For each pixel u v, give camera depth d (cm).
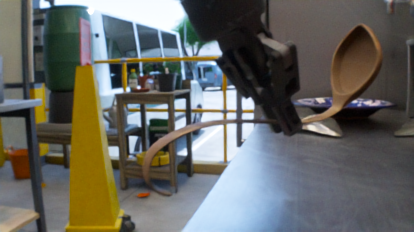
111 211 211.1
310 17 112.6
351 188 36.1
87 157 208.8
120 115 318.9
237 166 45.7
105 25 744.3
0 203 282.8
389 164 44.4
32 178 215.4
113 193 223.2
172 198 305.9
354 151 52.1
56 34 329.2
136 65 669.9
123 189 327.5
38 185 216.9
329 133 64.2
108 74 509.2
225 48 40.6
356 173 41.2
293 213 30.4
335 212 30.2
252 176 41.4
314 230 26.9
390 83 110.2
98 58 486.9
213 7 34.3
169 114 310.0
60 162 411.0
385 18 108.0
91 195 209.7
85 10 344.0
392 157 47.8
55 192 316.1
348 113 82.0
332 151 52.6
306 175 41.2
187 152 365.1
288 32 114.5
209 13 34.7
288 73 35.2
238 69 40.0
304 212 30.5
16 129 514.3
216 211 31.3
